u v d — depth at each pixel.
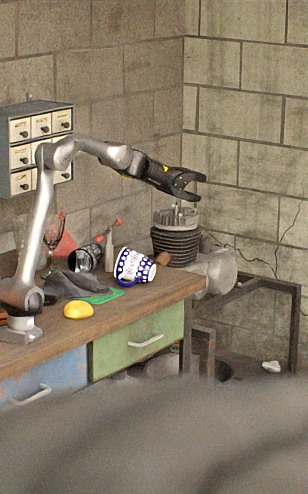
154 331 3.065
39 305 2.672
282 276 4.038
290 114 3.866
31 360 2.629
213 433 0.247
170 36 3.971
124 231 3.953
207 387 0.265
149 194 4.039
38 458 0.273
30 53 3.372
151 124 3.971
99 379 2.925
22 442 0.275
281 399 0.252
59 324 2.814
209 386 0.265
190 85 4.082
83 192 3.718
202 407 0.254
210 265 3.732
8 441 0.278
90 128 3.691
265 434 0.247
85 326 2.804
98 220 3.816
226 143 4.046
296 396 0.253
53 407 0.283
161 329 3.107
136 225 4.008
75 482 0.252
